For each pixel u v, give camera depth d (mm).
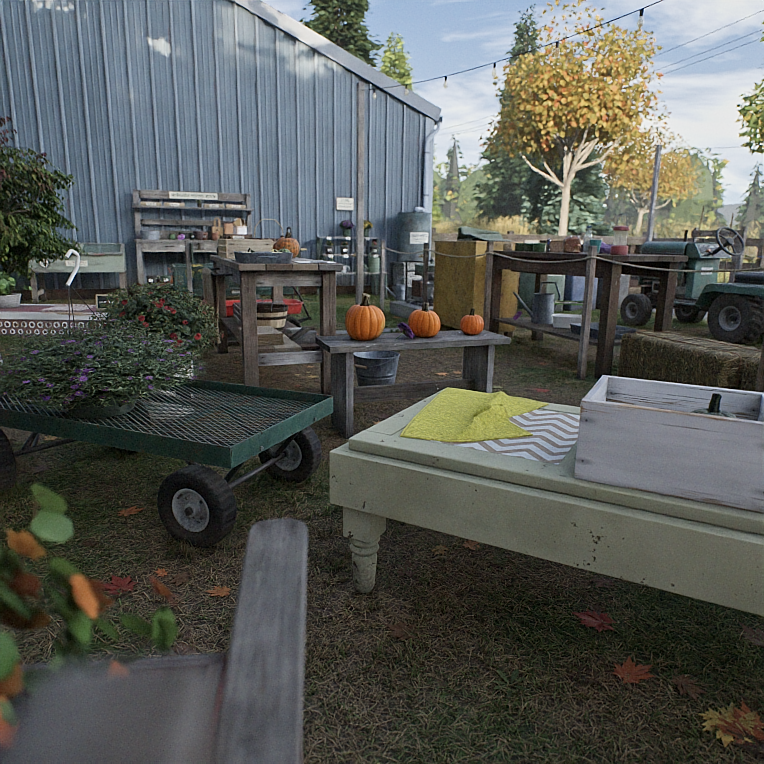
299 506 2114
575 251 4514
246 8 8893
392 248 10545
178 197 9073
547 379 4194
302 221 9898
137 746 106
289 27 9141
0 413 2051
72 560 1766
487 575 1717
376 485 1483
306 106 9537
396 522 2035
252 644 541
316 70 9448
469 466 1388
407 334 2972
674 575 1177
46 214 6373
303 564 676
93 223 8840
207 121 9084
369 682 1298
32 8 8047
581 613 1547
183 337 2929
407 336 3003
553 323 5035
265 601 605
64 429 1944
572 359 4867
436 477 1396
